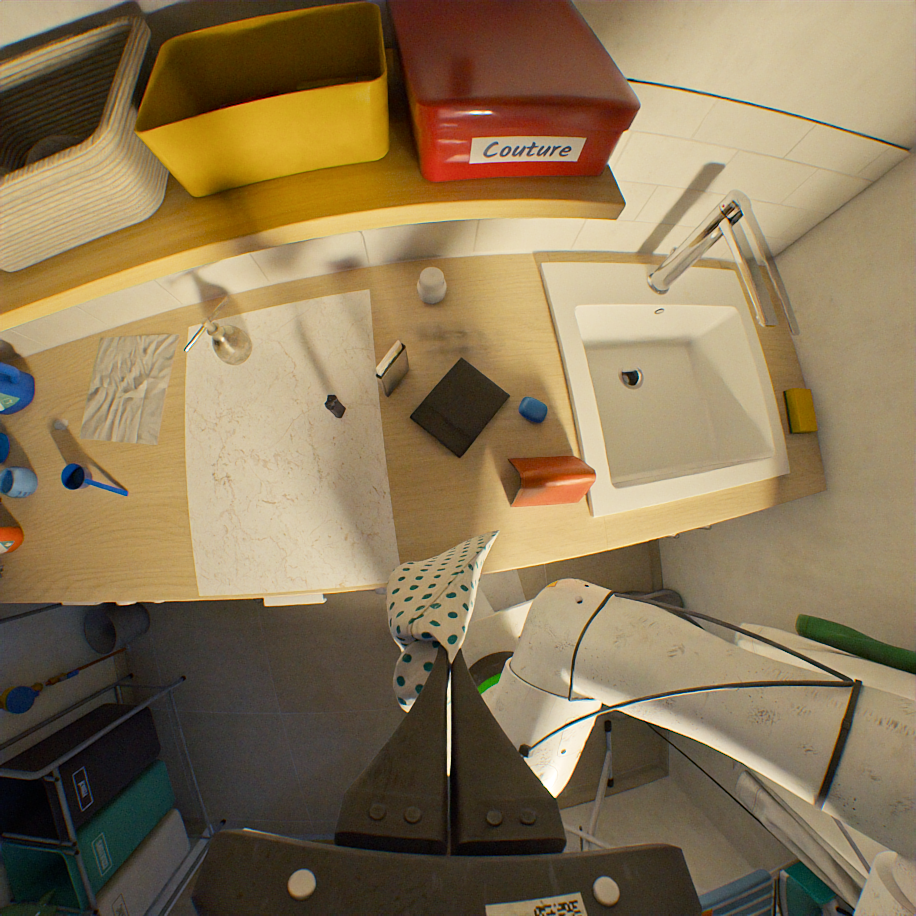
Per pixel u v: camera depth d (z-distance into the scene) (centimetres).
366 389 64.2
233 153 21.5
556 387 65.9
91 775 78.5
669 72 31.6
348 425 63.2
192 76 22.1
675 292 68.4
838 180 44.5
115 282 24.6
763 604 88.1
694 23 25.7
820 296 61.2
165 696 133.7
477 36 19.9
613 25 26.8
